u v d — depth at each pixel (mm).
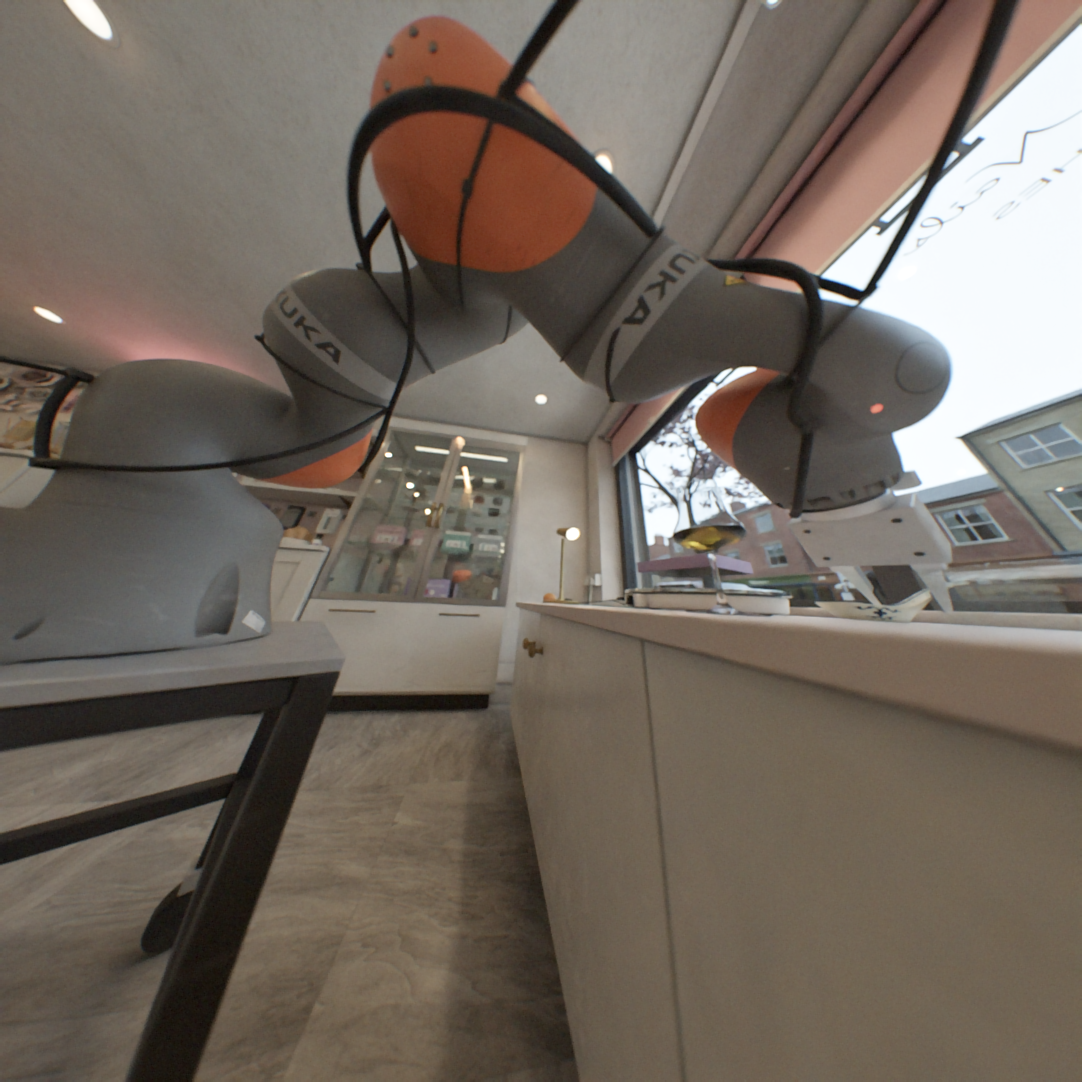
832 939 86
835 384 182
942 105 495
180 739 718
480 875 402
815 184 716
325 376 279
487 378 1581
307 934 323
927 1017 67
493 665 1033
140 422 250
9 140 801
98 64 677
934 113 504
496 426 2015
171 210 935
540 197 171
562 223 179
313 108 724
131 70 683
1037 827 58
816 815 94
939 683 62
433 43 140
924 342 171
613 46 625
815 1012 87
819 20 587
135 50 657
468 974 295
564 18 121
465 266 215
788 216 782
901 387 175
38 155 827
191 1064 140
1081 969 52
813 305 169
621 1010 173
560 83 673
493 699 1114
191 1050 141
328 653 236
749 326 188
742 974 109
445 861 421
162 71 682
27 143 805
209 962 151
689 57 633
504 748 749
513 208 174
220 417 289
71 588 195
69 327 1387
